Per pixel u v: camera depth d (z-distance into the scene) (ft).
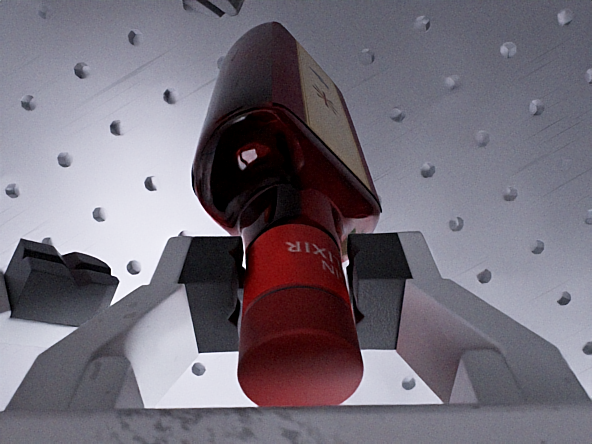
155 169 1.201
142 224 1.219
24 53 1.159
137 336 0.233
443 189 1.219
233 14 0.301
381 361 1.277
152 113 1.183
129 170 1.200
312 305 0.231
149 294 0.248
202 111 1.184
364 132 1.197
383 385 1.286
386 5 1.158
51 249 0.310
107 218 1.215
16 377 1.267
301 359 0.225
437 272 0.259
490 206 1.227
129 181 1.204
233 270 0.267
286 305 0.231
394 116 1.232
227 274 0.264
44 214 1.211
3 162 1.193
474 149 1.207
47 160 1.194
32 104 1.214
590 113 1.200
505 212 1.229
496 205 1.227
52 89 1.172
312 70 0.579
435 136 1.201
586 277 1.255
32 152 1.191
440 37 1.170
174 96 1.216
